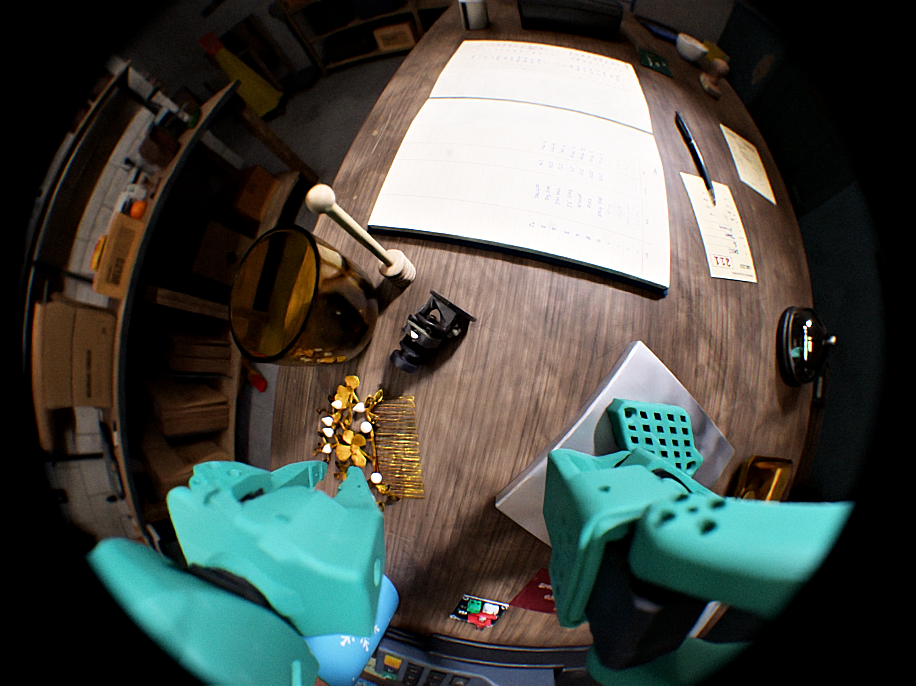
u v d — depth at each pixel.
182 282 1.140
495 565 0.148
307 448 0.187
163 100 0.491
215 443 1.093
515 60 0.204
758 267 0.140
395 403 0.181
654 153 0.163
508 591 0.141
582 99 0.184
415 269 0.193
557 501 0.086
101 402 0.351
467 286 0.185
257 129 0.849
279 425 0.195
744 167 0.149
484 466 0.164
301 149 1.536
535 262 0.179
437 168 0.191
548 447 0.154
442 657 0.107
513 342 0.174
